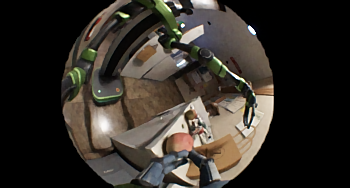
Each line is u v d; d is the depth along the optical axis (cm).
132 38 34.9
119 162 17.1
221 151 13.2
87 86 34.9
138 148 14.4
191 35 81.7
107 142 35.7
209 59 26.3
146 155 12.3
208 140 55.0
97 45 6.9
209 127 83.4
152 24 29.1
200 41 263.3
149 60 110.0
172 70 189.5
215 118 100.2
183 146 11.4
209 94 357.8
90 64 7.9
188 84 415.9
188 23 182.0
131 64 95.4
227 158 6.5
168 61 134.6
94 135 24.1
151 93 172.3
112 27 6.7
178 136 14.1
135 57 85.9
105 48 70.3
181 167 12.3
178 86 445.3
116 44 29.8
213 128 75.6
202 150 22.8
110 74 56.6
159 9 10.6
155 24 30.1
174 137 14.2
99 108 48.3
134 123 89.7
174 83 450.0
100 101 43.1
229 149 10.3
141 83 154.4
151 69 137.9
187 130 33.7
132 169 13.4
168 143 13.7
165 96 235.3
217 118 94.7
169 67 163.9
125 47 39.8
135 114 100.8
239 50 60.0
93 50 6.1
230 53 114.0
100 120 43.1
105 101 50.8
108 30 6.3
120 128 64.6
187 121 41.1
